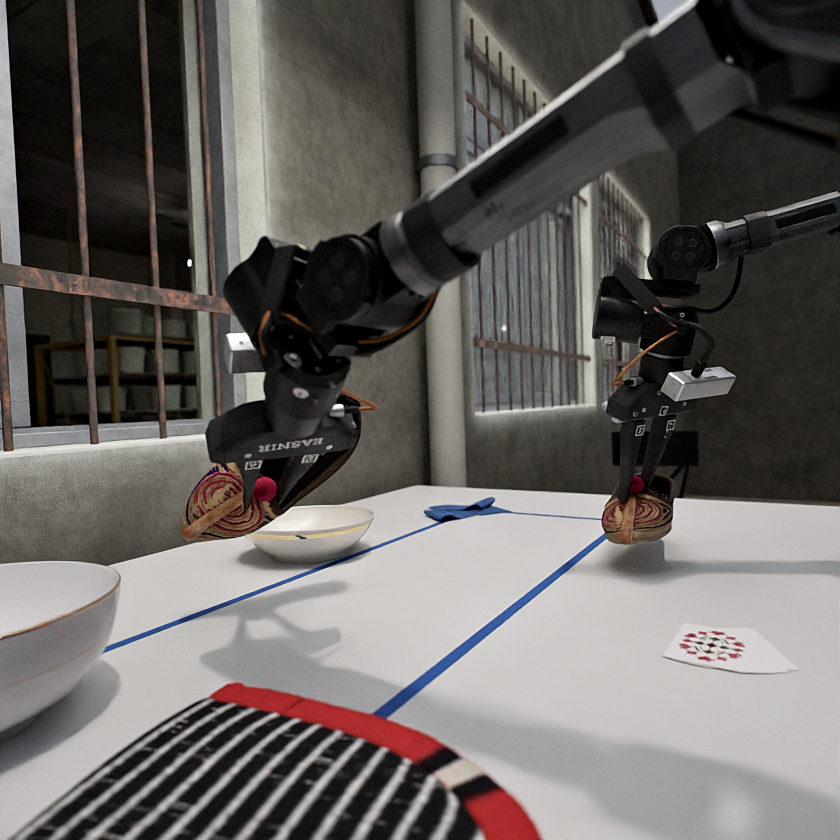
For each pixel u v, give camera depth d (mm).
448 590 723
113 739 421
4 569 550
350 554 912
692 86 283
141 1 1046
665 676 485
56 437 974
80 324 4094
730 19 270
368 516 953
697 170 5931
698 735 400
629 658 520
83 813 314
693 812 327
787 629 571
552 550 893
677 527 1016
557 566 808
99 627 442
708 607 636
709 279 5922
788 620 593
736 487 5887
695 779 355
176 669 530
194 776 343
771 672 483
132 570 865
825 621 587
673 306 694
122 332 3790
